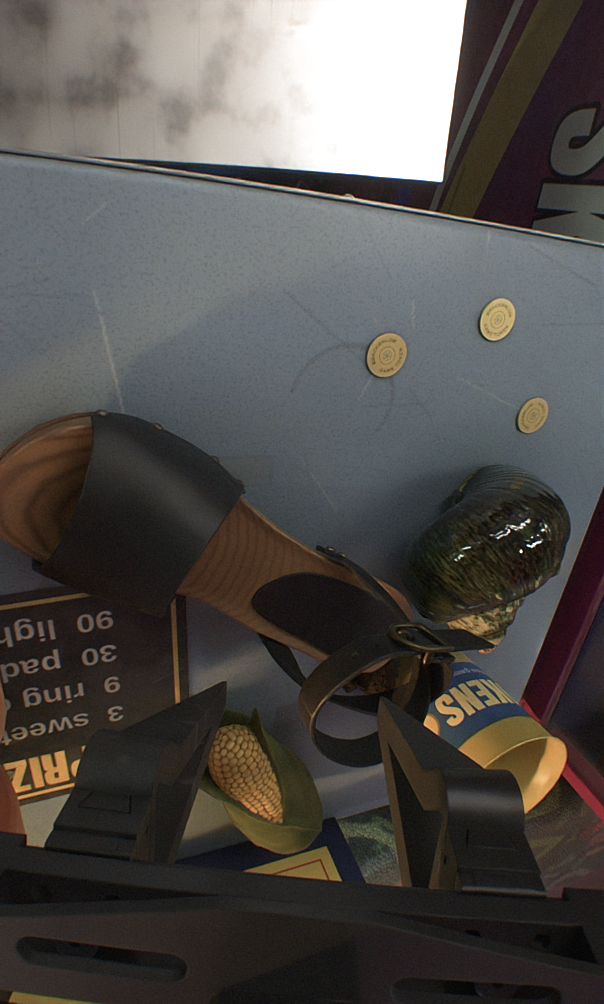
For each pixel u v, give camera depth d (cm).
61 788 38.8
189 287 27.8
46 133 28.7
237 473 33.3
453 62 34.4
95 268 25.9
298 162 33.8
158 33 28.5
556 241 34.6
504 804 14.4
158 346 28.5
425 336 33.9
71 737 37.2
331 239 29.4
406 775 17.8
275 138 32.8
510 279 34.3
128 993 10.7
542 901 12.5
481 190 72.2
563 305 36.7
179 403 30.2
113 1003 10.7
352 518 37.9
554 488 44.0
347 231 29.5
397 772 19.3
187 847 46.8
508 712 39.3
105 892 11.9
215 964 10.5
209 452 32.1
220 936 10.3
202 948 10.4
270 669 41.2
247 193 27.0
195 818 45.5
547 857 76.8
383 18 32.0
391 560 40.9
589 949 11.5
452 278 32.9
